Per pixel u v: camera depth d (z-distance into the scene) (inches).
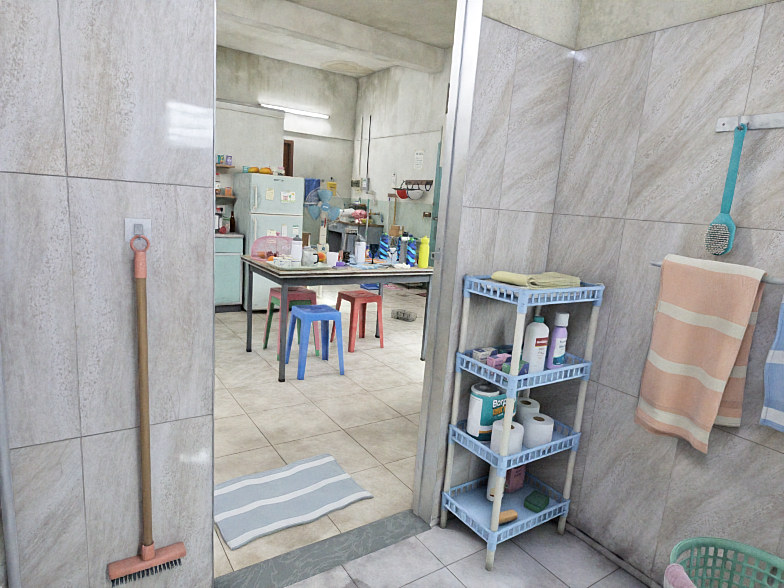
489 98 64.27
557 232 75.43
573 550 71.87
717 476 58.25
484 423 69.17
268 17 207.69
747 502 55.76
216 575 62.25
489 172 66.87
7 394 41.55
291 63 308.08
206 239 48.03
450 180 66.88
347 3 208.06
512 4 63.74
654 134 62.50
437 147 268.24
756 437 54.73
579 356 73.22
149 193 44.46
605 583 65.84
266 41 268.78
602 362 70.11
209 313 49.63
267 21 207.79
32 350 41.91
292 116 315.18
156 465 49.74
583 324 72.39
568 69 71.40
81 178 41.41
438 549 69.98
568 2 69.26
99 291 43.82
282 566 64.31
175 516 51.94
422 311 224.48
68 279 42.33
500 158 67.48
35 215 40.15
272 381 127.74
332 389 125.42
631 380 66.62
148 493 48.40
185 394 49.93
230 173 202.81
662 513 63.93
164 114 43.85
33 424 43.05
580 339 72.94
